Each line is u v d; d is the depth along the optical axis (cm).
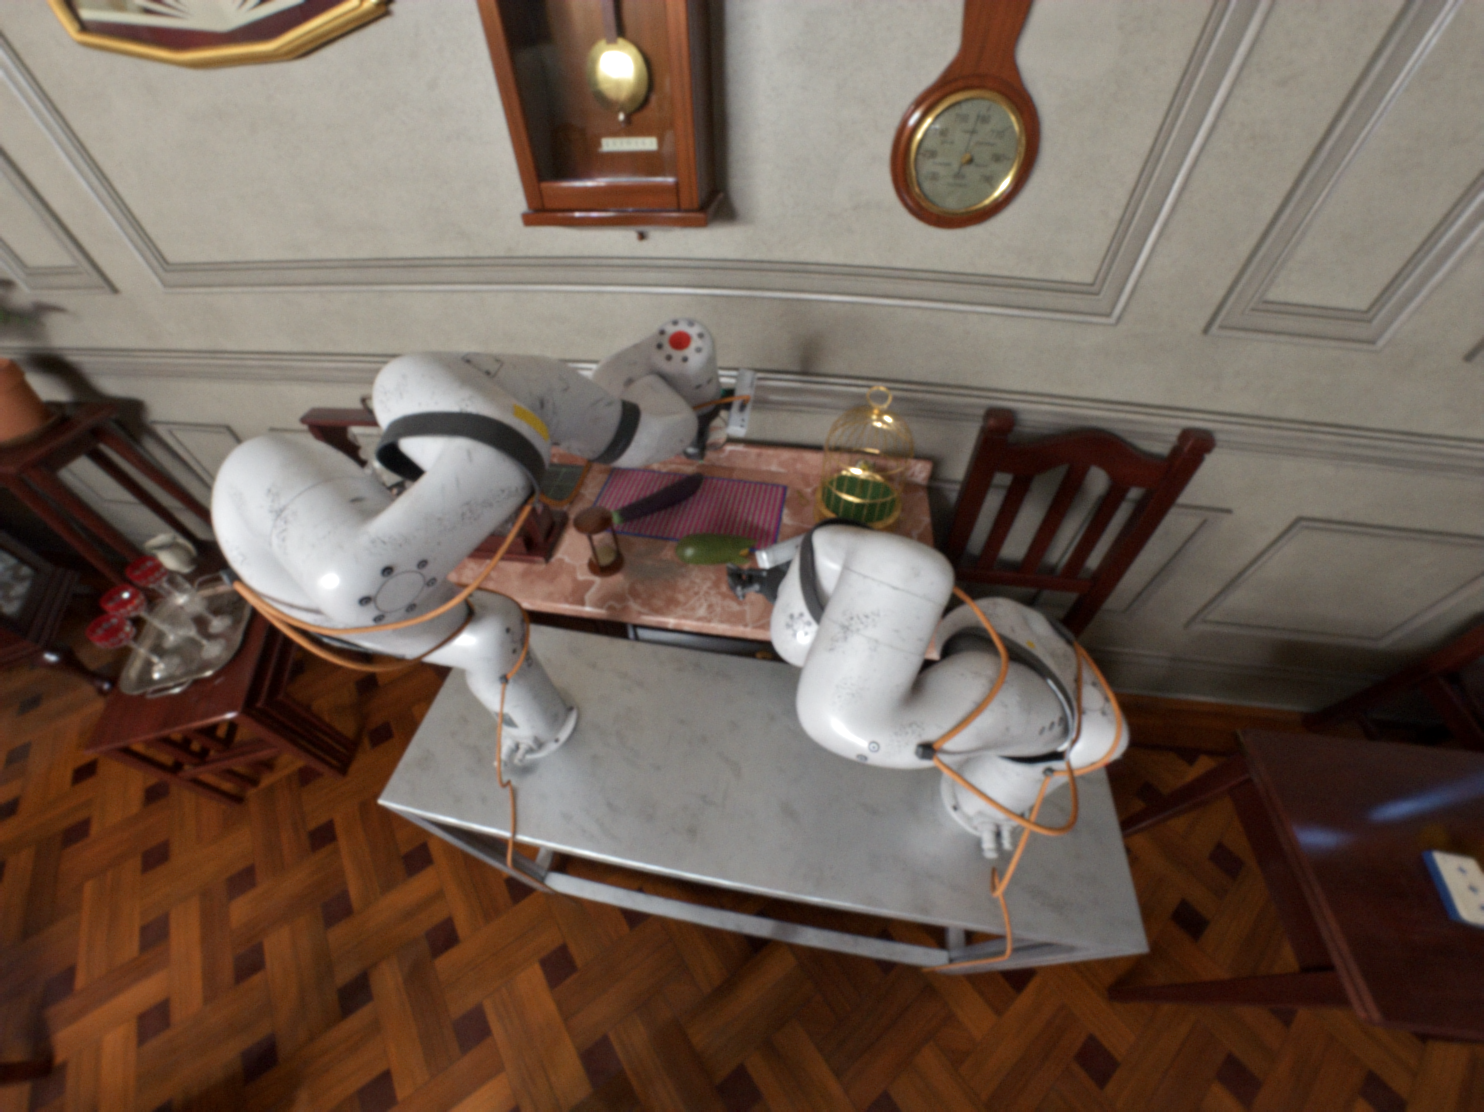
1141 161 72.4
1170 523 120.9
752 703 84.9
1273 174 70.3
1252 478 108.0
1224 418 97.8
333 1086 109.1
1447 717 123.2
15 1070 103.8
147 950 125.8
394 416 36.3
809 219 86.7
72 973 121.8
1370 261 75.5
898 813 72.8
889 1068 111.2
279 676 137.9
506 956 126.9
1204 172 71.8
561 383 46.6
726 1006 119.9
